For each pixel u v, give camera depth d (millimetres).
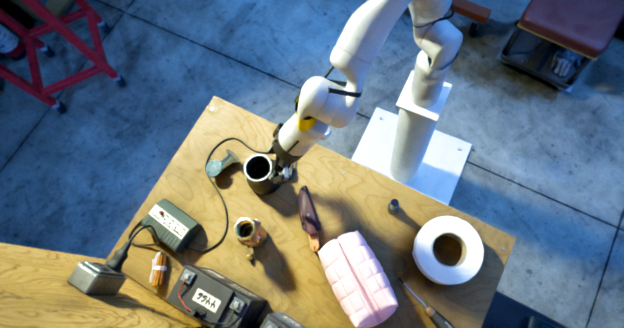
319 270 990
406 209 1016
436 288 946
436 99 1214
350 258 876
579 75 2044
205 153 1131
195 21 2437
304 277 989
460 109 2054
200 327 957
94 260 1014
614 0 1701
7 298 576
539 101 2021
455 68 2135
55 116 2320
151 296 983
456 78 2115
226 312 840
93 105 2315
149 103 2276
